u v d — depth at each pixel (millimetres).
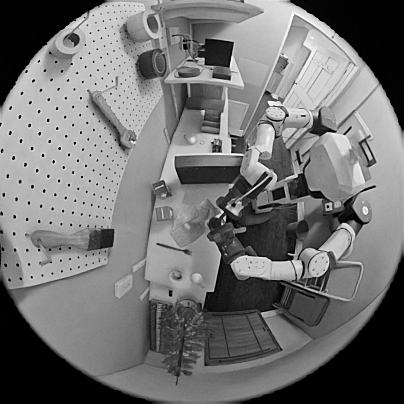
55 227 104
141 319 438
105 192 251
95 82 109
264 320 820
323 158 277
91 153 181
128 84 204
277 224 1429
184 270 559
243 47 469
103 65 96
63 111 78
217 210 636
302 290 771
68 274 108
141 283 519
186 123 822
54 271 76
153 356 313
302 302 660
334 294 352
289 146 1685
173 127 769
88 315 116
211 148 738
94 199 213
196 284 502
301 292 776
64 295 80
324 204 766
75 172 149
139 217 504
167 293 607
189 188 671
